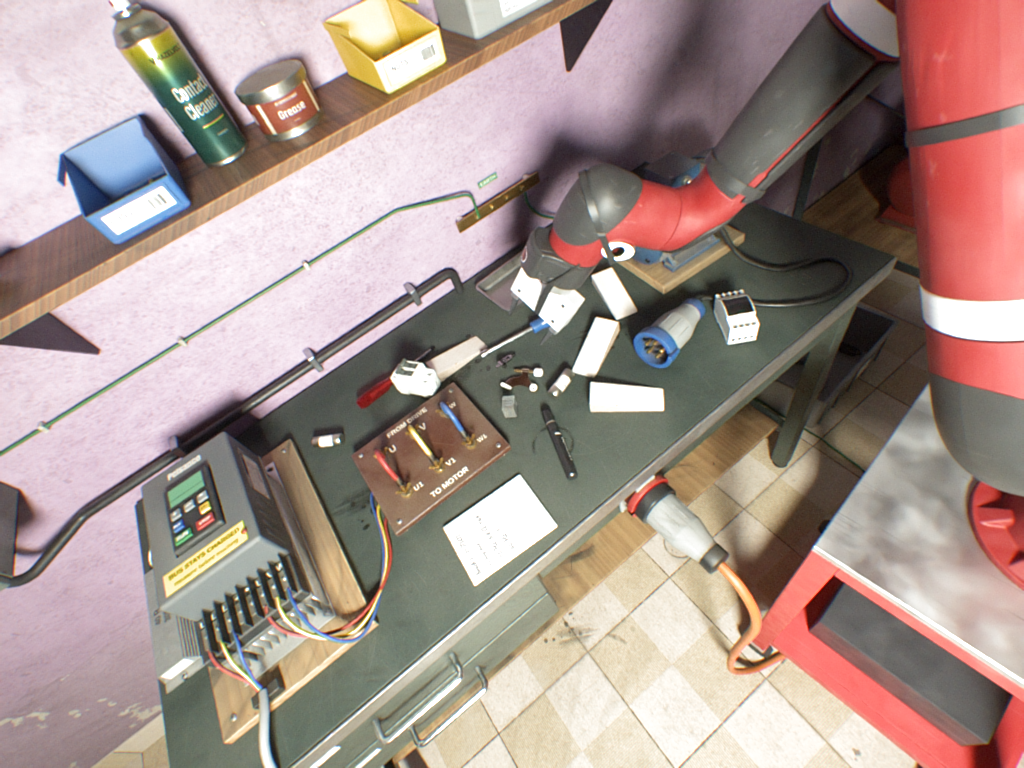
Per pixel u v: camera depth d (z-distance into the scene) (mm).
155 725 1424
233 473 747
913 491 686
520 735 1254
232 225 814
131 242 590
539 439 840
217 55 684
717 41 1192
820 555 679
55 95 618
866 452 1460
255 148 676
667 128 1260
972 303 350
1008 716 906
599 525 857
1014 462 385
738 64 1277
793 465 1490
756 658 1228
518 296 822
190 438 960
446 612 705
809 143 532
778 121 519
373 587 755
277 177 629
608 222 622
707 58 1204
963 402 391
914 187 362
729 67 1264
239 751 663
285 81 622
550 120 1049
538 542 733
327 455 936
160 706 1402
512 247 1188
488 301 1086
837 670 1006
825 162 1824
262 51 710
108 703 1276
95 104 643
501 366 944
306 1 706
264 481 822
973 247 334
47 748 1242
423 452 855
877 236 1752
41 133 629
